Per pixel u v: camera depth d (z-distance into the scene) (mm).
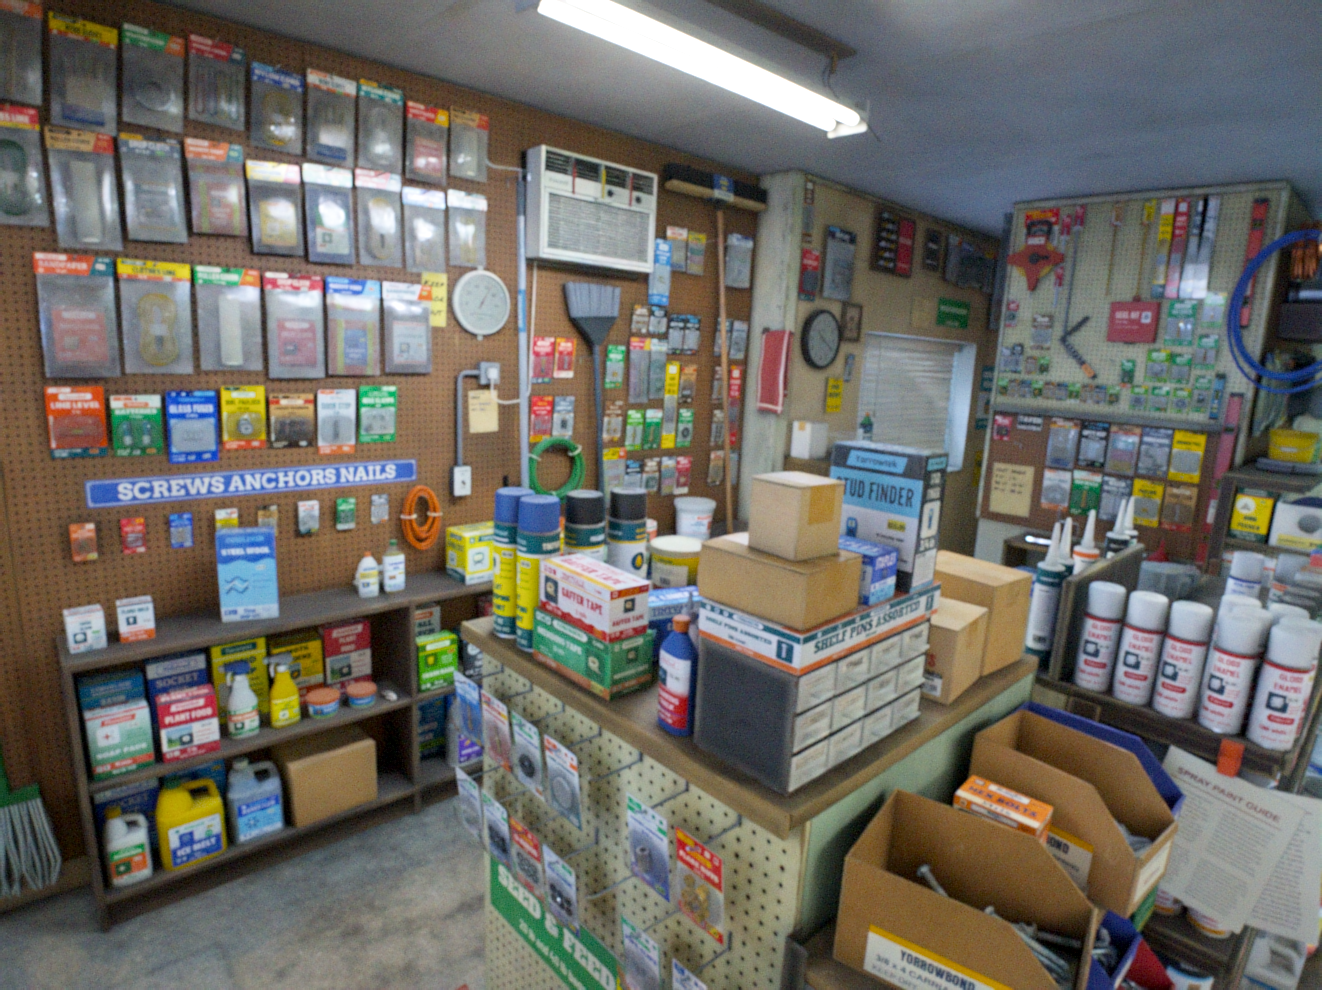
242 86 2296
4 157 1938
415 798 2892
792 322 4001
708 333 3921
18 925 2197
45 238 2034
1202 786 1273
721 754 999
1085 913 913
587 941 1302
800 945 942
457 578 2967
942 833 1009
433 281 2848
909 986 863
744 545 981
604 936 1267
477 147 2871
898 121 2950
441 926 2341
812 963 911
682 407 3887
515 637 1387
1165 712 1322
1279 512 3114
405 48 2435
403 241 2742
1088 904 910
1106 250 3929
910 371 5254
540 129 3041
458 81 2742
